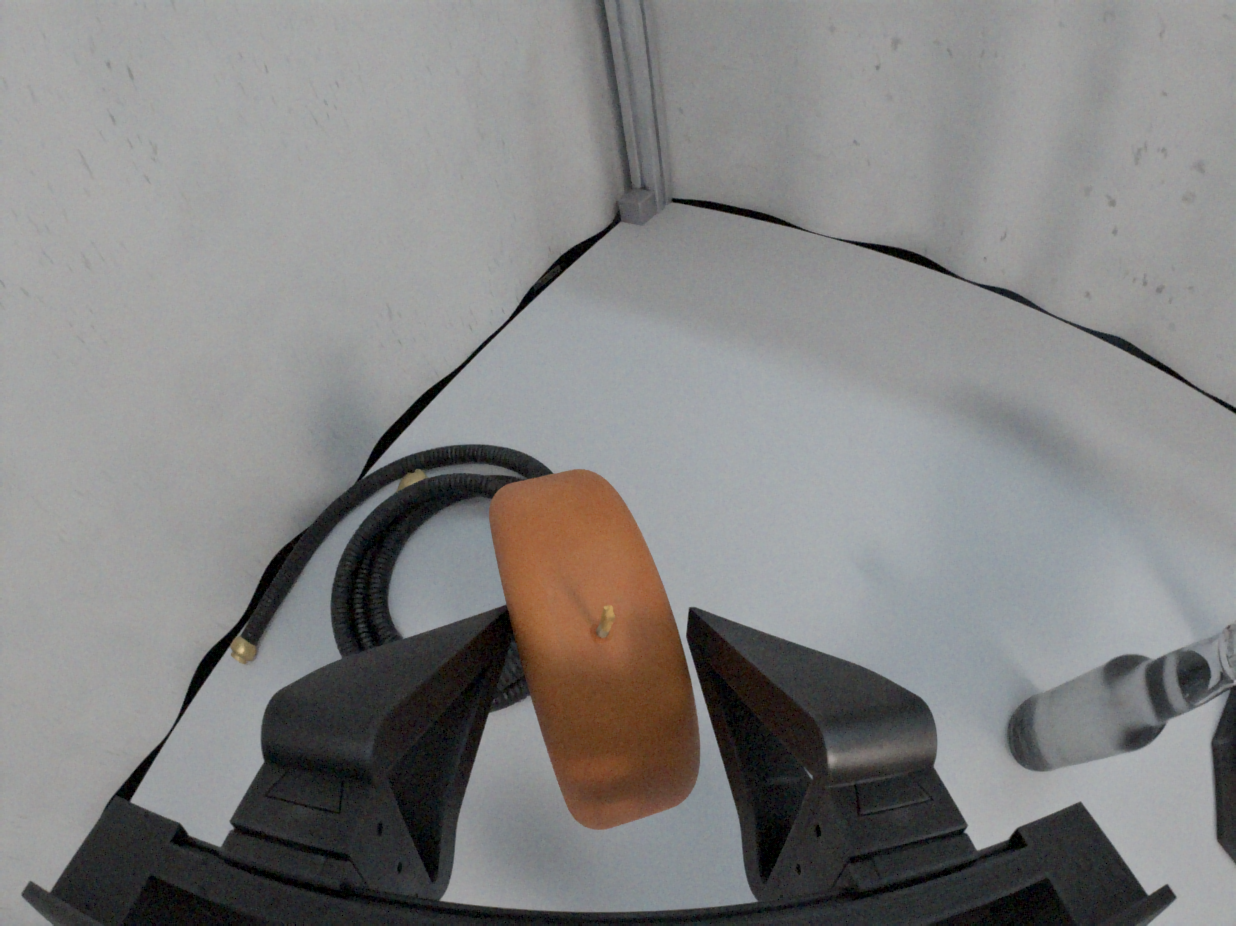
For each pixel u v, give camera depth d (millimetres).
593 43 502
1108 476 366
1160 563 310
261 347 341
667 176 658
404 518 421
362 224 381
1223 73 178
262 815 51
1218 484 332
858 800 61
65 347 213
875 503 392
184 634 357
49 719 231
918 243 563
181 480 329
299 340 378
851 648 332
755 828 87
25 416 192
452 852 88
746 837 91
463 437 487
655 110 574
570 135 545
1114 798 224
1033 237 453
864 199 549
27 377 190
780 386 472
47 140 142
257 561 420
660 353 516
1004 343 472
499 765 317
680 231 646
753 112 541
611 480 437
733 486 419
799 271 570
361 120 327
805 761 70
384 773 64
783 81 482
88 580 263
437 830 84
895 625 335
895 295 531
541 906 260
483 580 399
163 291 255
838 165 527
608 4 454
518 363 535
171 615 338
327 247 366
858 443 426
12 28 82
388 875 60
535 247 591
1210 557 297
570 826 290
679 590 375
